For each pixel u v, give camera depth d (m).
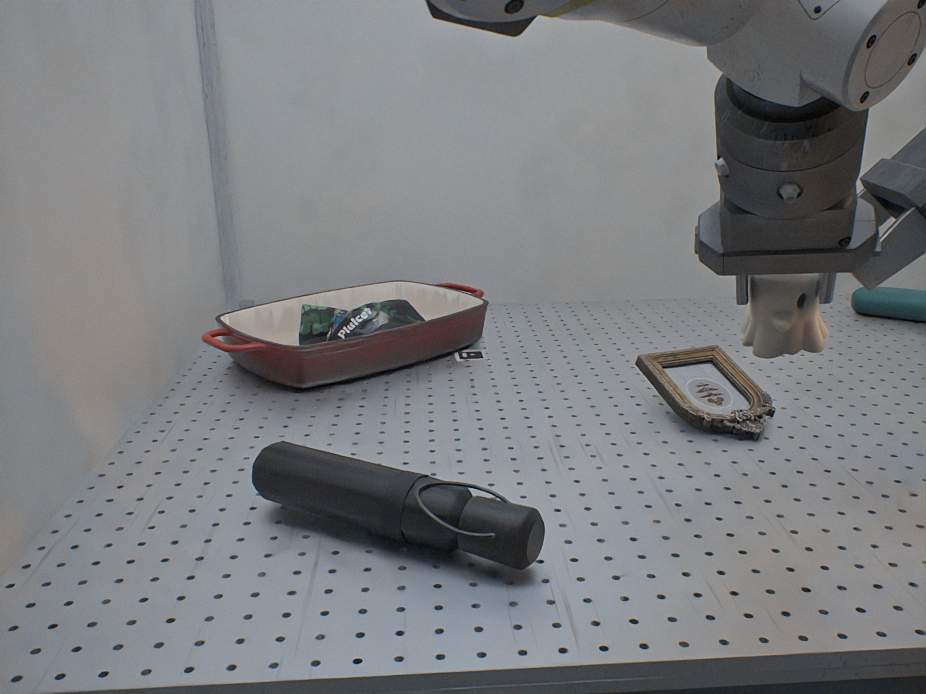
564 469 0.756
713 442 0.809
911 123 1.306
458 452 0.795
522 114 1.266
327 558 0.617
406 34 1.223
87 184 0.778
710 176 1.311
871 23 0.393
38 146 0.681
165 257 1.006
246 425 0.868
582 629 0.531
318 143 1.261
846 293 1.382
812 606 0.551
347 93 1.242
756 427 0.813
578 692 0.506
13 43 0.644
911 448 0.789
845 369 1.011
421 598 0.567
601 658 0.504
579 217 1.318
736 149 0.503
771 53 0.441
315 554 0.623
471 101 1.256
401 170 1.280
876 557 0.607
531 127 1.273
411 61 1.234
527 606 0.556
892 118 1.302
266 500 0.707
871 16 0.393
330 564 0.609
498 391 0.955
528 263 1.335
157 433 0.851
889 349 1.085
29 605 0.569
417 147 1.271
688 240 1.340
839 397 0.924
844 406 0.895
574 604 0.557
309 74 1.231
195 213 1.146
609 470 0.753
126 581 0.592
